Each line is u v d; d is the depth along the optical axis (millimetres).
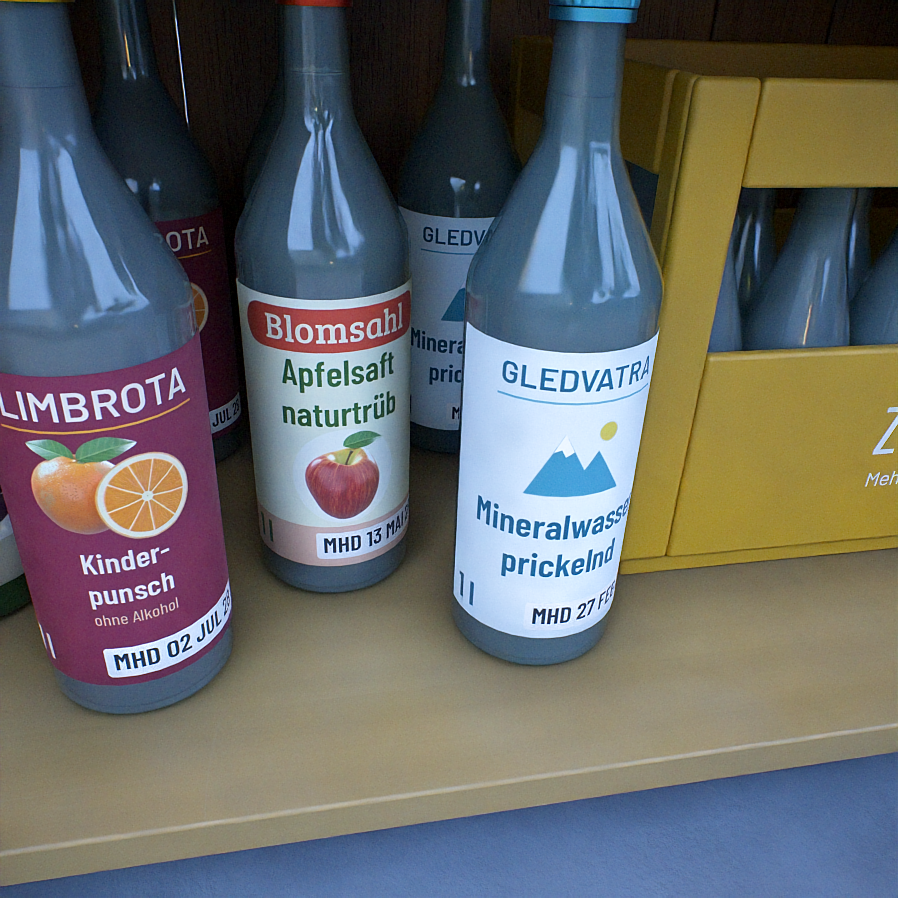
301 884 426
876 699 391
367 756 352
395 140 739
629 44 601
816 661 413
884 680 403
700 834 460
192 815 324
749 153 357
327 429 390
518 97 587
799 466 447
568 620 385
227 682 386
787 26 756
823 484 457
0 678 383
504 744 360
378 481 416
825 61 635
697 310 388
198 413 329
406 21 694
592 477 348
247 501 520
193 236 479
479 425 351
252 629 418
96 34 655
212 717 367
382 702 379
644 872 439
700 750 361
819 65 636
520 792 348
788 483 452
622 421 341
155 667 353
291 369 376
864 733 376
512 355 324
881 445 451
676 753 359
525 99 566
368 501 418
